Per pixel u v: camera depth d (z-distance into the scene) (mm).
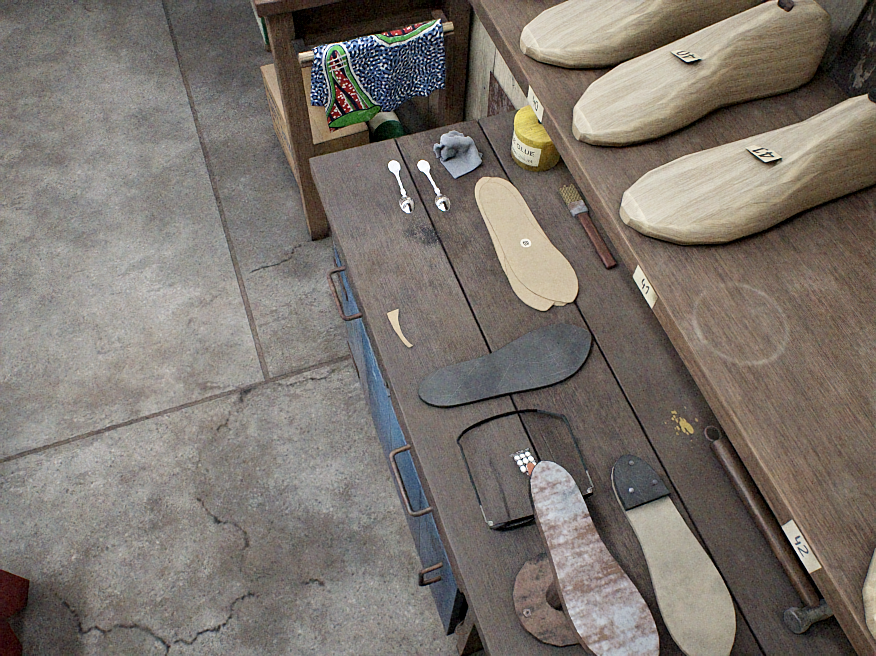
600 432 1004
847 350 568
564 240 1169
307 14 1518
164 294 1949
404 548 1629
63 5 2533
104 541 1618
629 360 1062
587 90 677
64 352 1852
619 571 727
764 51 656
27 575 1577
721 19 736
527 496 955
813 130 584
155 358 1851
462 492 955
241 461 1720
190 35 2473
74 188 2123
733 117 694
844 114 582
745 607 893
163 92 2332
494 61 1577
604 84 670
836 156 590
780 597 900
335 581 1589
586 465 979
